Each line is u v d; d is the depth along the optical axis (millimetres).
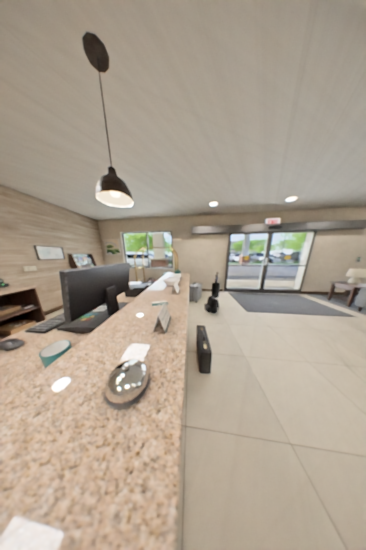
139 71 655
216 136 1021
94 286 606
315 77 685
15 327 1554
